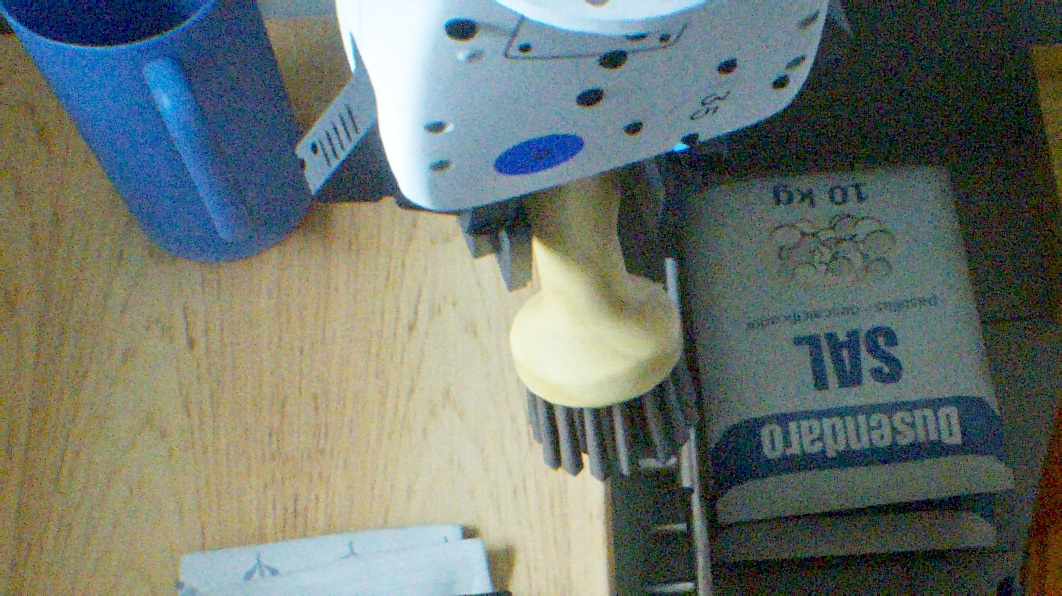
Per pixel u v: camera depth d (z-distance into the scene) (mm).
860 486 1743
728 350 1792
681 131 407
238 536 901
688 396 546
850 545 1836
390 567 862
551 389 518
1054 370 1989
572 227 485
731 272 1829
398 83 352
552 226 484
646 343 516
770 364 1769
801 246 1836
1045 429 1953
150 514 908
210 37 853
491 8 325
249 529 902
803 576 1877
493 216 437
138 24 953
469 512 903
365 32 356
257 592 857
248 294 971
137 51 835
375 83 368
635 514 1167
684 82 378
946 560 1881
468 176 390
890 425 1738
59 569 895
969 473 1747
